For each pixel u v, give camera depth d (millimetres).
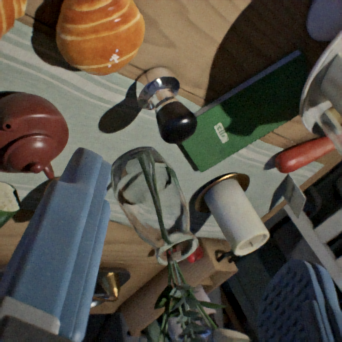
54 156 632
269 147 992
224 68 764
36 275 112
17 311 101
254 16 709
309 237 1743
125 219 968
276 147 1003
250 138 917
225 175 1004
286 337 168
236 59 760
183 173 934
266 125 907
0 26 500
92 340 1859
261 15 713
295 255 2631
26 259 114
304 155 1008
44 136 601
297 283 176
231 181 1007
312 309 159
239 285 3178
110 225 965
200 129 833
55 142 616
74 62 581
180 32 673
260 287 3108
